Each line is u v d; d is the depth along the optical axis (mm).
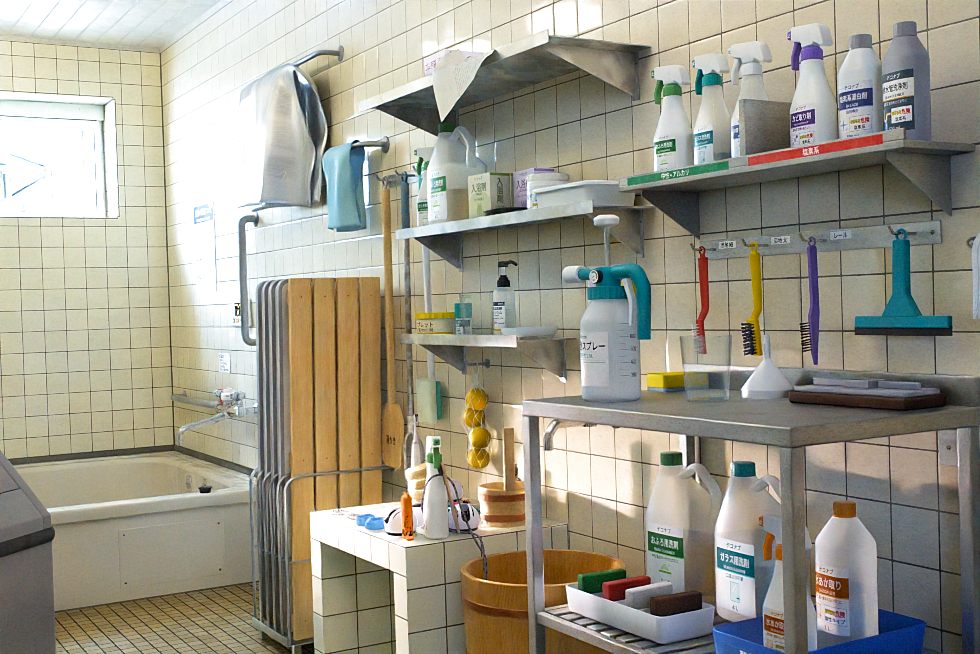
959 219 1923
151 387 5894
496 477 3225
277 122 4212
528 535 2302
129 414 5839
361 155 3793
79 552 4331
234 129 4991
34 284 5614
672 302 2556
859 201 2101
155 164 5902
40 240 5627
